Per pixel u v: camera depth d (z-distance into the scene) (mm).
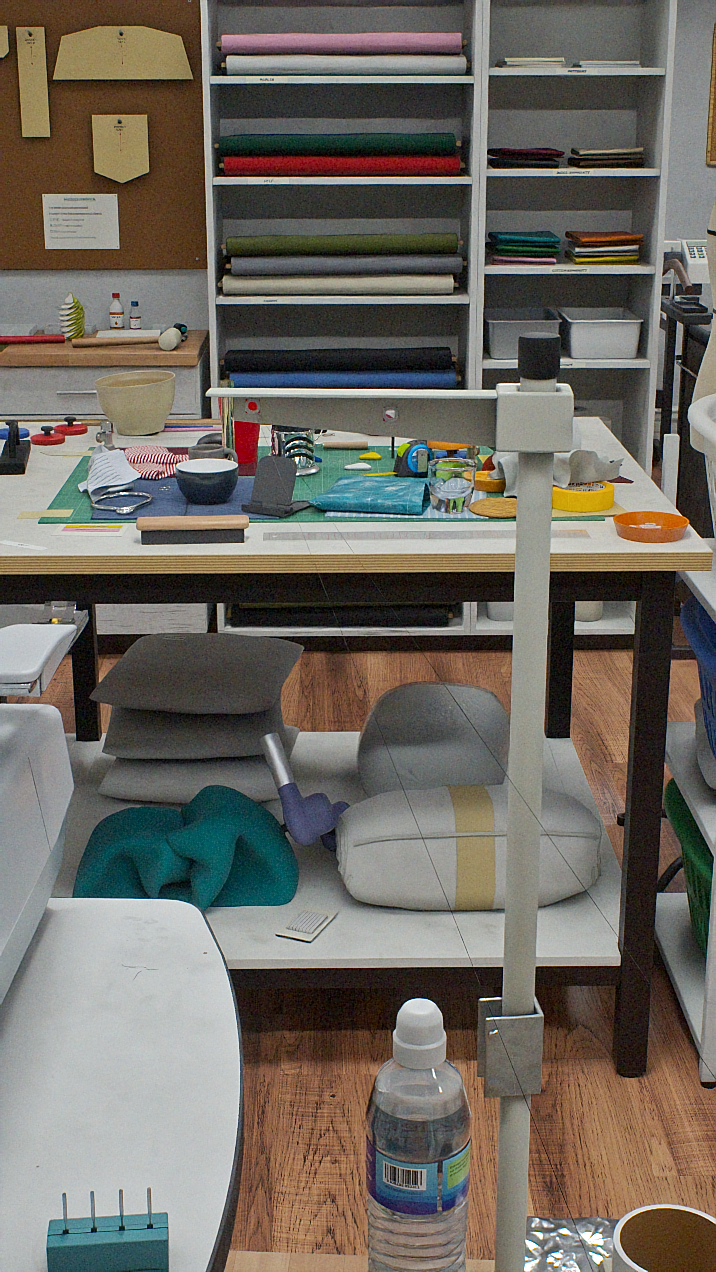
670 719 4384
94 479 2804
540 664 917
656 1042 2880
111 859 2860
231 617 4877
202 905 2829
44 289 4983
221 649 3347
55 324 4981
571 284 4984
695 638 2812
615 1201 2464
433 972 2717
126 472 2814
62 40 4729
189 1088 992
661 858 3580
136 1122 959
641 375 4789
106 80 4791
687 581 2824
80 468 3011
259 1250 2361
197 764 3265
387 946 2739
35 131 4814
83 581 2507
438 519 2640
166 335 4579
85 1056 1025
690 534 2557
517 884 957
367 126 4838
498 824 2803
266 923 2816
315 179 4493
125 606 4799
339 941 2756
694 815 2780
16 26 4743
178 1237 862
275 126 4835
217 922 2820
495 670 4763
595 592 2523
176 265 4953
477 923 2815
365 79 4417
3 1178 909
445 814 2813
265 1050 2858
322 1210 2446
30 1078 1002
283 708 4468
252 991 3048
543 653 917
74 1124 957
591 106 4830
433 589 2518
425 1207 1147
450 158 4506
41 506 2741
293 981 2719
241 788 3222
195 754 3221
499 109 4829
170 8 4734
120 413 3268
